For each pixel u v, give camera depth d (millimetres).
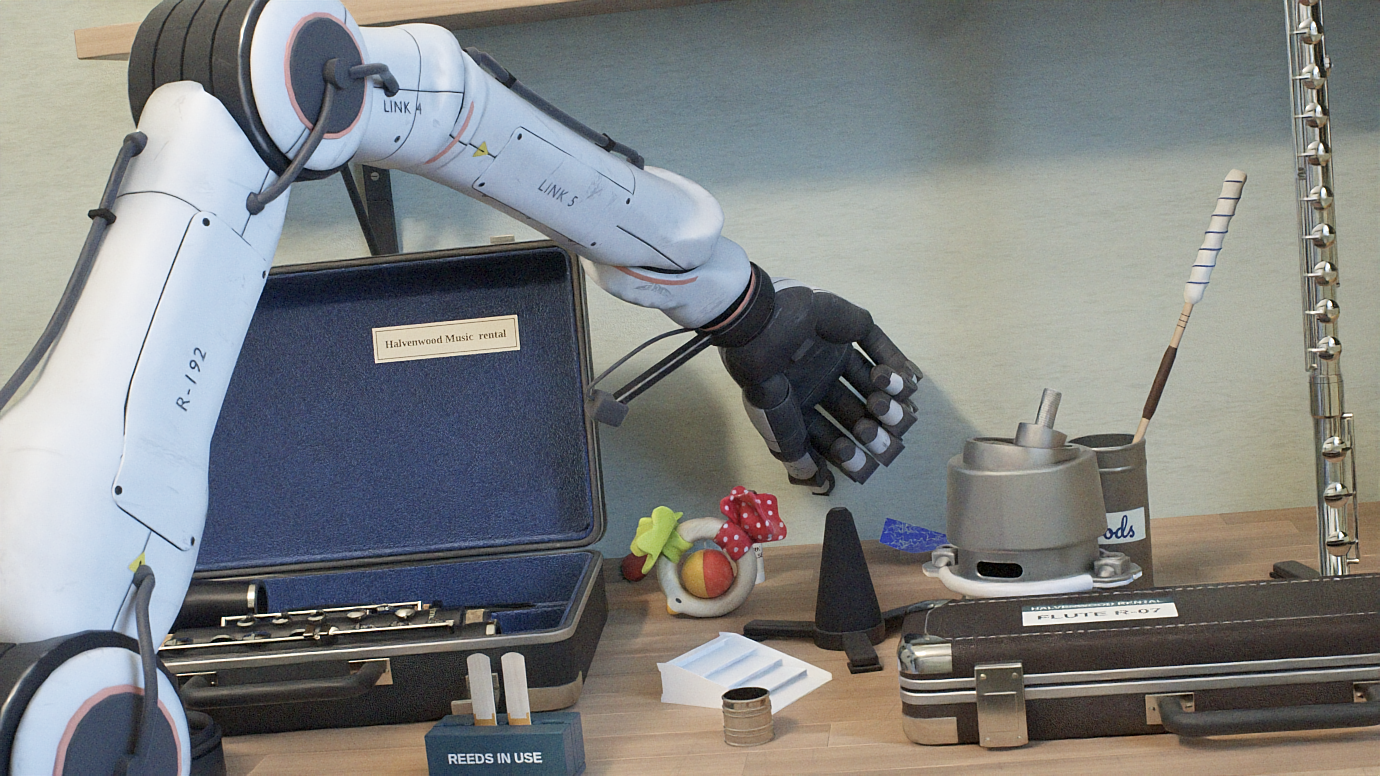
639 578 1498
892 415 1441
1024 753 1036
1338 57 1492
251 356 1458
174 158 912
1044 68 1518
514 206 1184
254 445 1457
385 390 1452
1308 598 1069
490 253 1418
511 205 1181
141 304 879
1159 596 1106
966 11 1518
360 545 1450
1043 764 1016
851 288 1562
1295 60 1203
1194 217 1523
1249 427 1544
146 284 884
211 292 906
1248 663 1026
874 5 1525
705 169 1560
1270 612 1050
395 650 1188
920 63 1528
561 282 1446
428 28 1085
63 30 1600
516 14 1430
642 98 1556
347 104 969
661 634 1350
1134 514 1291
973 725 1054
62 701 790
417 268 1444
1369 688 1017
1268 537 1447
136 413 858
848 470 1457
